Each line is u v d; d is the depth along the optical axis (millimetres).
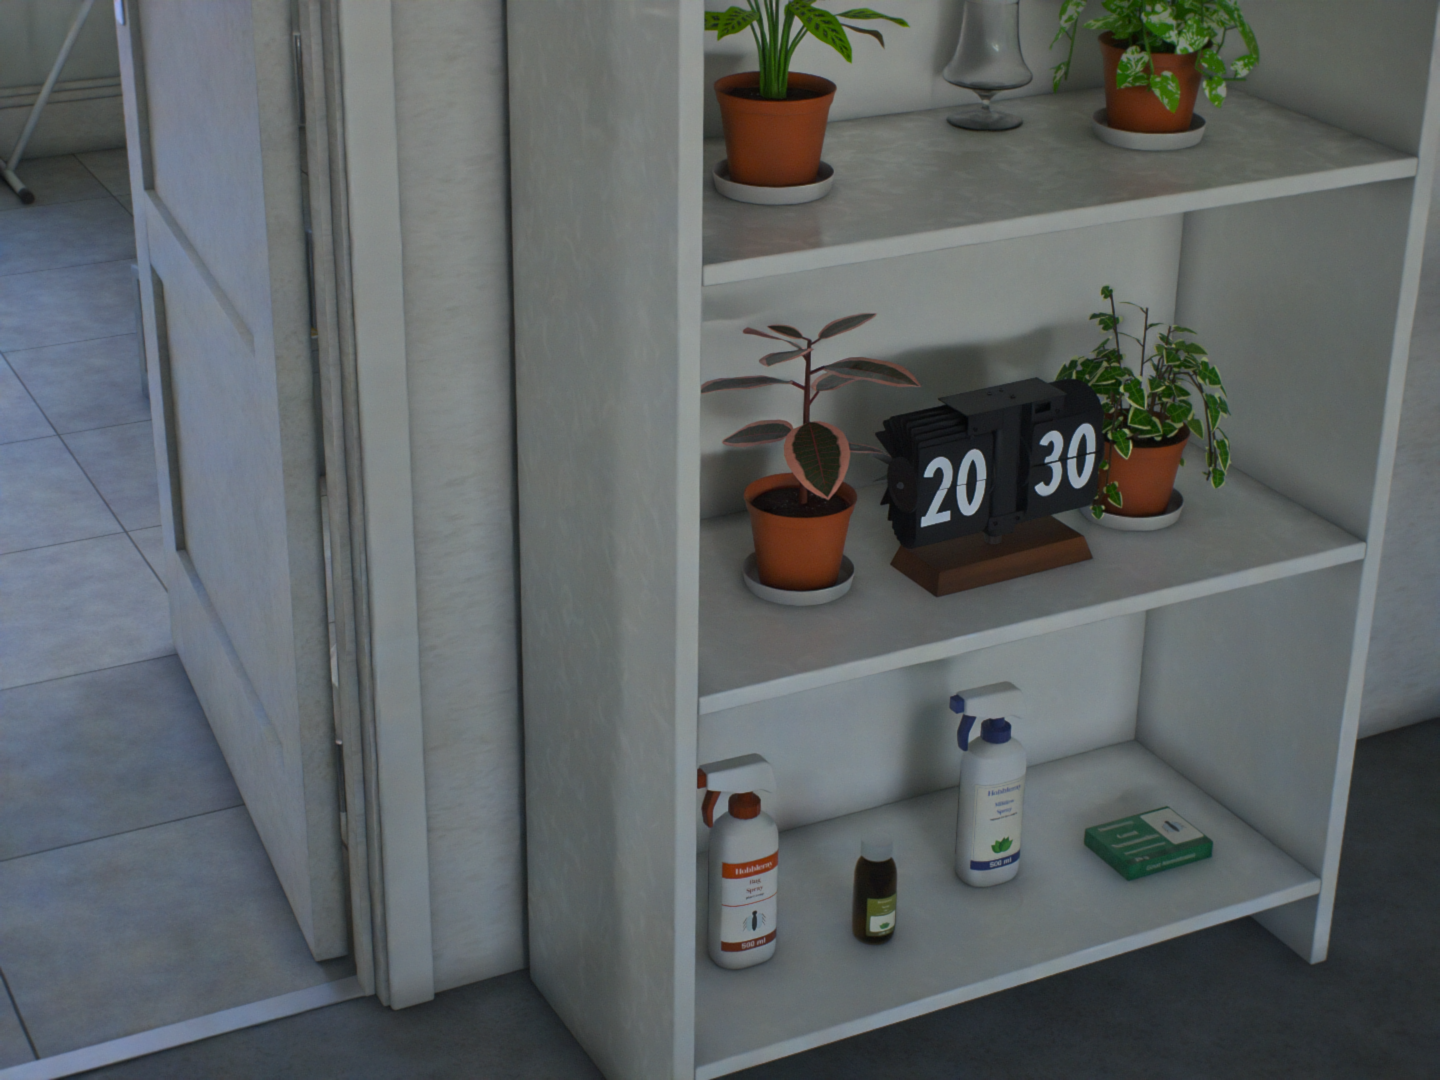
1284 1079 2728
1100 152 2516
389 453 2545
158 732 3398
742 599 2550
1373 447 2658
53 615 3716
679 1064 2524
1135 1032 2803
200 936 2954
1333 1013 2840
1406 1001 2863
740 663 2422
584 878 2656
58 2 5802
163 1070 2719
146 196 3226
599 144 2267
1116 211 2362
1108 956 2758
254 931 2965
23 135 5704
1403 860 3139
